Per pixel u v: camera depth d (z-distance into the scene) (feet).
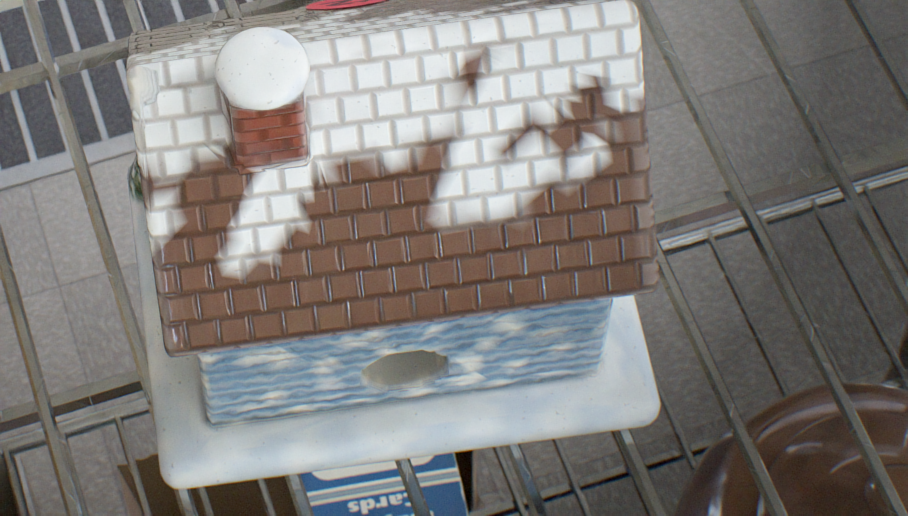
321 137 1.413
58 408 1.673
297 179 1.419
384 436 1.597
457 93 1.409
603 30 1.402
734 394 6.355
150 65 1.405
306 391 1.578
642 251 1.442
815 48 6.967
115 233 6.777
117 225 6.791
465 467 5.577
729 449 2.630
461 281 1.442
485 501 6.231
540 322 1.530
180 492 1.615
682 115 6.868
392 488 2.919
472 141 1.418
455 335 1.531
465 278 1.442
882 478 1.585
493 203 1.429
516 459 1.611
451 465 2.932
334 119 1.410
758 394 6.350
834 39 6.981
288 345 1.515
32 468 6.377
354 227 1.430
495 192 1.427
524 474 1.604
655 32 1.803
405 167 1.420
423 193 1.426
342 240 1.432
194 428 1.609
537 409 1.599
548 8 1.417
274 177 1.418
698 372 6.399
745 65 6.951
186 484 1.600
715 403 6.344
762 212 3.176
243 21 1.560
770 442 2.611
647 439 6.298
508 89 1.410
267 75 1.348
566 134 1.419
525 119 1.415
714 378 1.635
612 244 1.440
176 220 1.423
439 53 1.402
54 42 7.168
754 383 6.369
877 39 1.785
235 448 1.599
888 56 1.775
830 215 6.645
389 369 1.601
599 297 1.450
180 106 1.404
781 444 2.606
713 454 2.662
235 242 1.429
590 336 1.557
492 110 1.413
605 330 1.559
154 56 1.439
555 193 1.429
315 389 1.577
